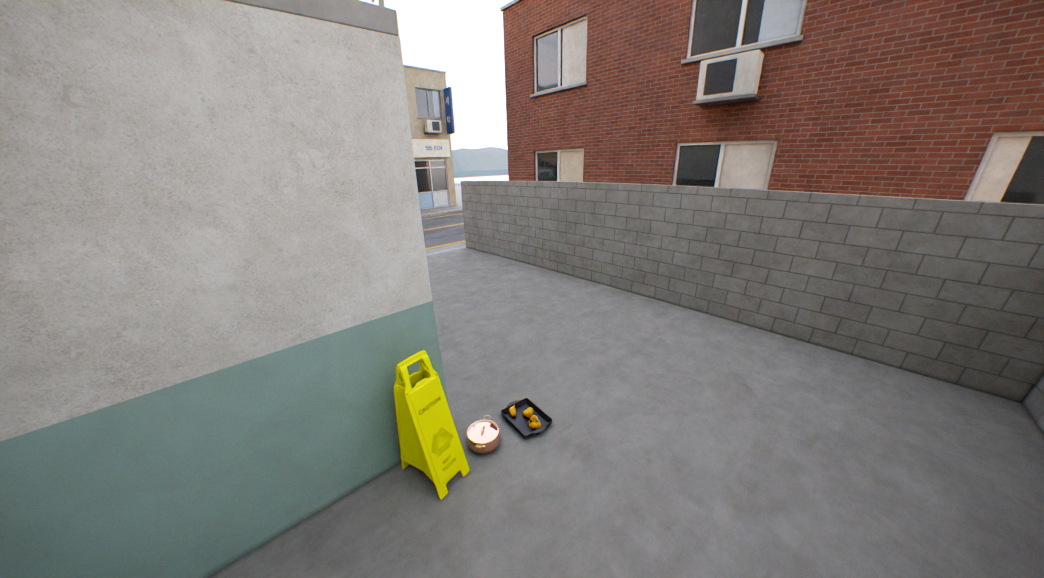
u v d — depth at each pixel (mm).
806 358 3241
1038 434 2135
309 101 1327
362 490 2007
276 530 1708
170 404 1254
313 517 1827
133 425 1183
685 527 1737
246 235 1304
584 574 1543
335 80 1370
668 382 2990
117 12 896
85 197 957
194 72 1058
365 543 1695
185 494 1363
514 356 3508
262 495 1611
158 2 949
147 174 1047
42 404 994
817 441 2236
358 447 1954
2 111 800
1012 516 1626
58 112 872
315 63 1301
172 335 1209
